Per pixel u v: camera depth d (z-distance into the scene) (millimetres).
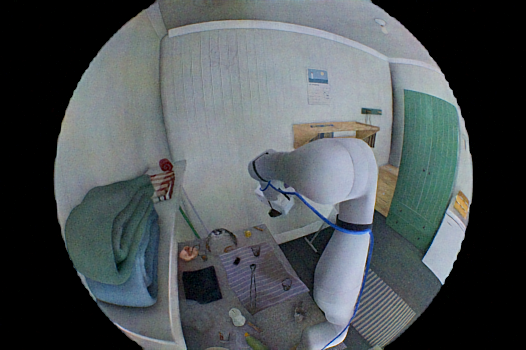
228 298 709
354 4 546
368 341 751
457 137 810
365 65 1692
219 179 1684
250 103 1508
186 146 1468
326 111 1773
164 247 316
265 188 588
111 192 256
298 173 256
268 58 1383
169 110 1299
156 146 1036
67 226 119
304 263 1905
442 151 1135
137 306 161
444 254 946
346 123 1890
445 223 1043
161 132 1207
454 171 970
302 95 1625
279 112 1623
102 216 159
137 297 162
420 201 1578
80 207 177
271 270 863
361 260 230
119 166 492
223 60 1277
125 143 559
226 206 1815
